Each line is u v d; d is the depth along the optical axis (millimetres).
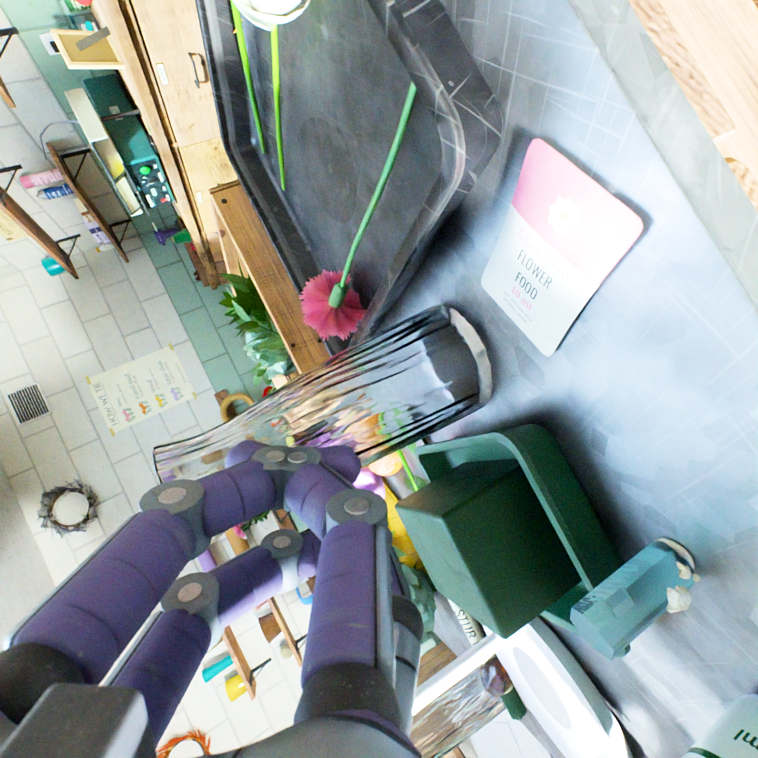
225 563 177
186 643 144
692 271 140
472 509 249
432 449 344
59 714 59
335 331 390
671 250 143
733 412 148
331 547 125
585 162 156
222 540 2879
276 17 254
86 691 62
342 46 255
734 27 225
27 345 2853
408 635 147
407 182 258
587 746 365
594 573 226
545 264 187
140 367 2977
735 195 137
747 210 137
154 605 119
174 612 151
